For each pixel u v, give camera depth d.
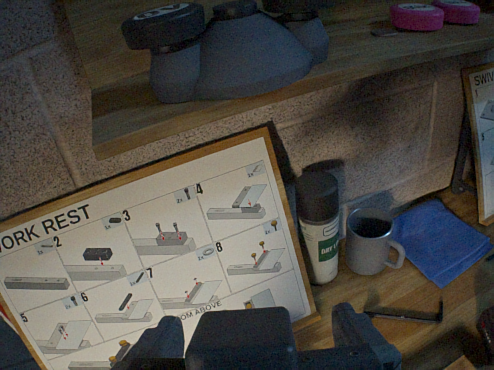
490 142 0.632
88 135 0.432
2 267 0.426
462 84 0.633
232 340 0.102
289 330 0.107
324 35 0.323
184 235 0.492
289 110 0.525
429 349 0.499
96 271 0.466
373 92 0.563
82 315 0.472
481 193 0.650
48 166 0.431
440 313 0.536
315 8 0.293
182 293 0.508
